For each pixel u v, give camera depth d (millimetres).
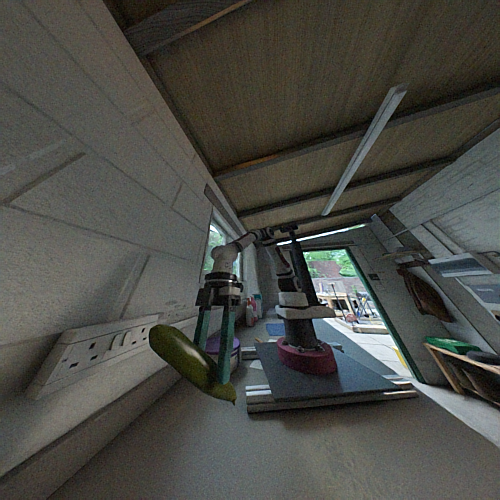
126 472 174
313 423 233
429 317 1521
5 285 160
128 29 391
